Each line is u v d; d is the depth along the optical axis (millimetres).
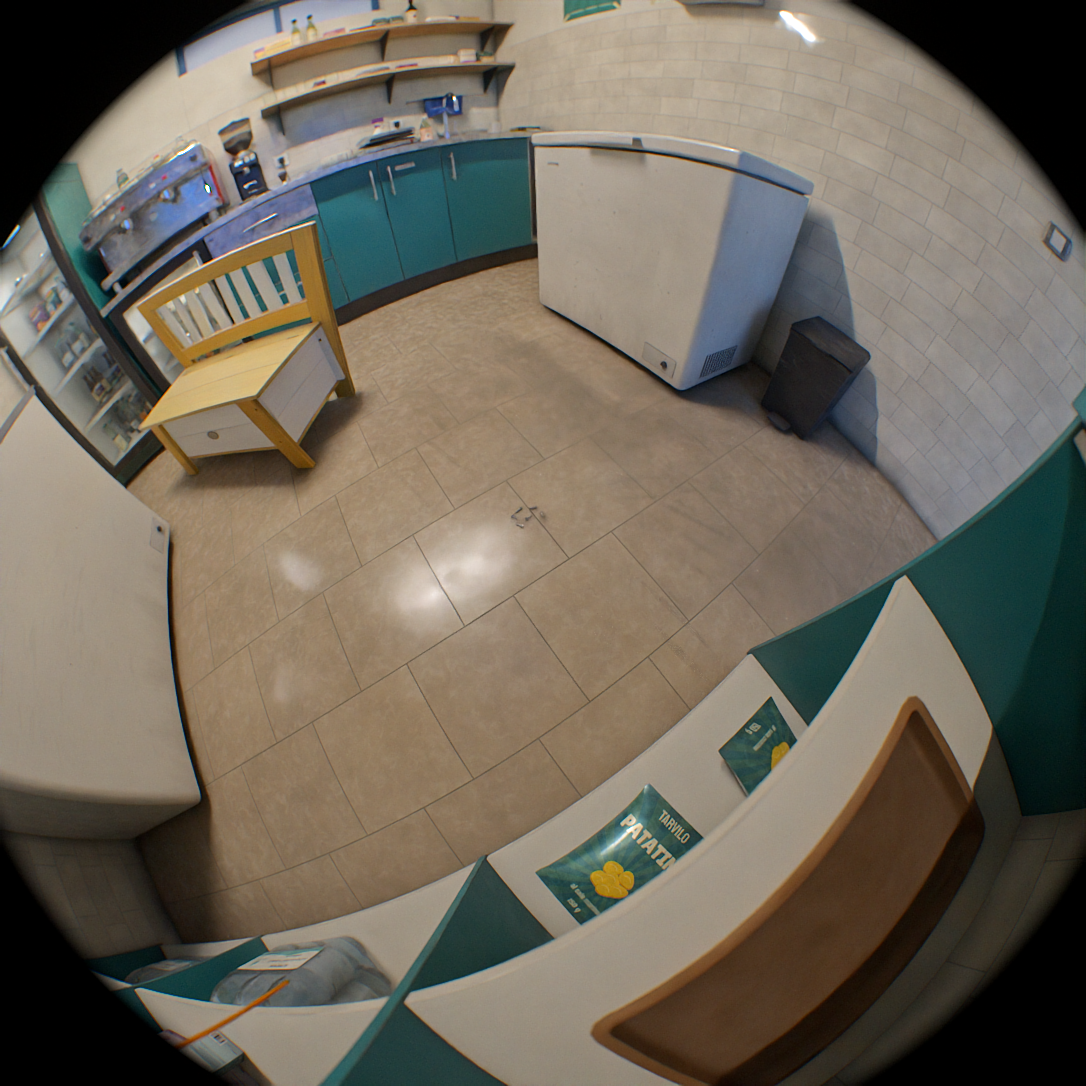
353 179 925
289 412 901
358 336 1466
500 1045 88
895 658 231
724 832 186
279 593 824
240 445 955
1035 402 300
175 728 550
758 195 522
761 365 1278
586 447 1034
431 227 1373
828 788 188
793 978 98
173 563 873
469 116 1136
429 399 1165
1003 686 155
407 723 683
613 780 532
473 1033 95
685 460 1010
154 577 729
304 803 573
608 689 717
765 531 892
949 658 220
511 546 882
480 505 942
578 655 754
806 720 544
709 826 477
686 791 514
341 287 1365
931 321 538
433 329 1428
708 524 904
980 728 172
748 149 621
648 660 744
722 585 821
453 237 1491
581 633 777
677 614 791
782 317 1049
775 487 965
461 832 574
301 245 638
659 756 548
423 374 1245
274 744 633
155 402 1006
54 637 248
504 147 1131
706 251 684
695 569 844
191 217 558
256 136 574
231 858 456
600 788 526
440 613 802
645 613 795
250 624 779
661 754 550
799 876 142
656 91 613
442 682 727
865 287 681
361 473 1012
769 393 1080
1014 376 343
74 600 348
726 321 918
